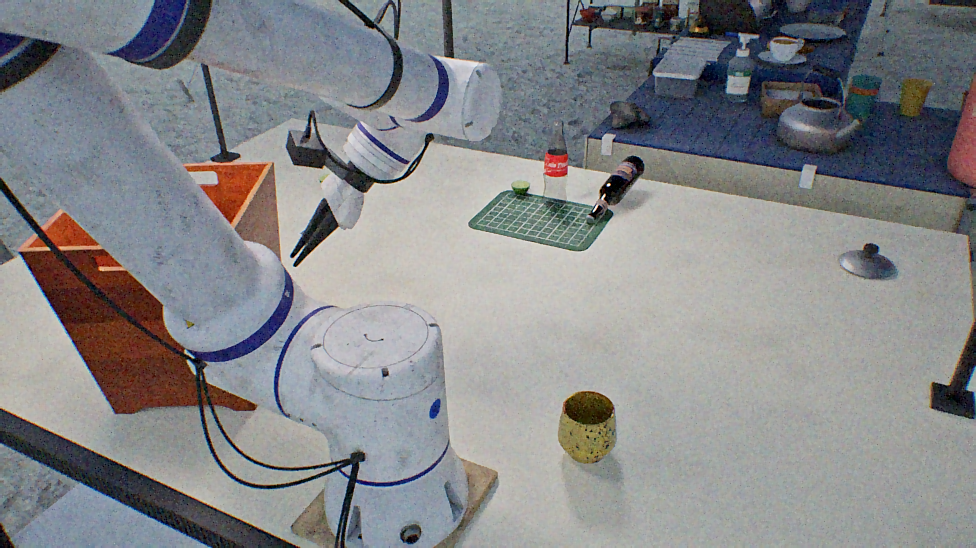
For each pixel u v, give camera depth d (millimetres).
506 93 5254
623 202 1830
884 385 1235
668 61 2564
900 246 1613
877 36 6216
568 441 1080
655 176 2186
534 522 1019
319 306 966
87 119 652
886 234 1659
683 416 1186
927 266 1542
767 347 1329
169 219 754
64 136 645
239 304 870
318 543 993
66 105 633
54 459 1172
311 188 1953
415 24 7037
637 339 1360
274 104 5201
